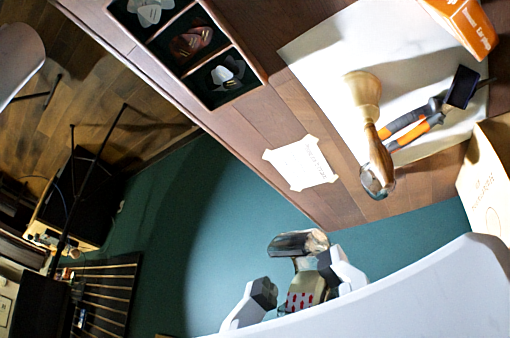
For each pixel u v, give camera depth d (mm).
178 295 1039
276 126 397
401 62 275
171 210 1437
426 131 342
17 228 2771
